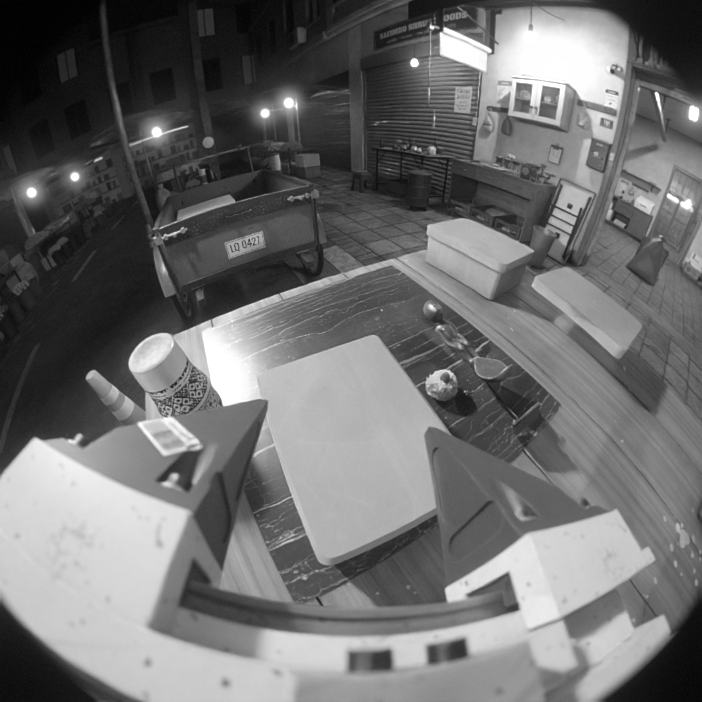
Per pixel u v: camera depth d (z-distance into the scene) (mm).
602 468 239
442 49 1540
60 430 1047
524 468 260
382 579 195
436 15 1718
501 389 338
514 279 490
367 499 176
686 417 252
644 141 2555
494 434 293
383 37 2581
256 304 487
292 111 6518
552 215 2159
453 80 2387
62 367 1420
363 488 182
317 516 168
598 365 359
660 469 210
